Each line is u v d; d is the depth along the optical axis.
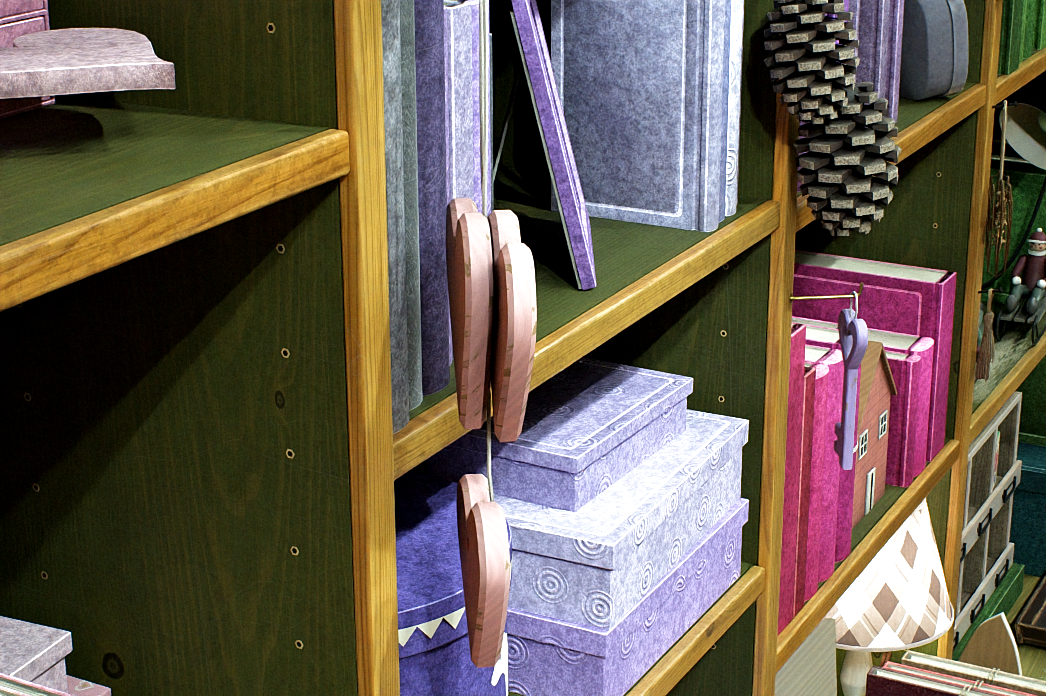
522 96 1.796
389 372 1.140
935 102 2.166
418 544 1.385
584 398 1.666
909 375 2.225
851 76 1.603
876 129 1.644
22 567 1.303
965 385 2.386
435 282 1.225
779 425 1.776
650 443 1.666
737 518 1.755
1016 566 2.916
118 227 0.907
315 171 1.046
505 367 1.084
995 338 2.780
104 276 1.190
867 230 1.678
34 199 0.932
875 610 2.298
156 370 1.192
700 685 1.892
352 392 1.123
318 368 1.131
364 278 1.100
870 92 1.651
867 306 2.324
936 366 2.304
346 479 1.145
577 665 1.554
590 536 1.518
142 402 1.206
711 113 1.574
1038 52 2.509
